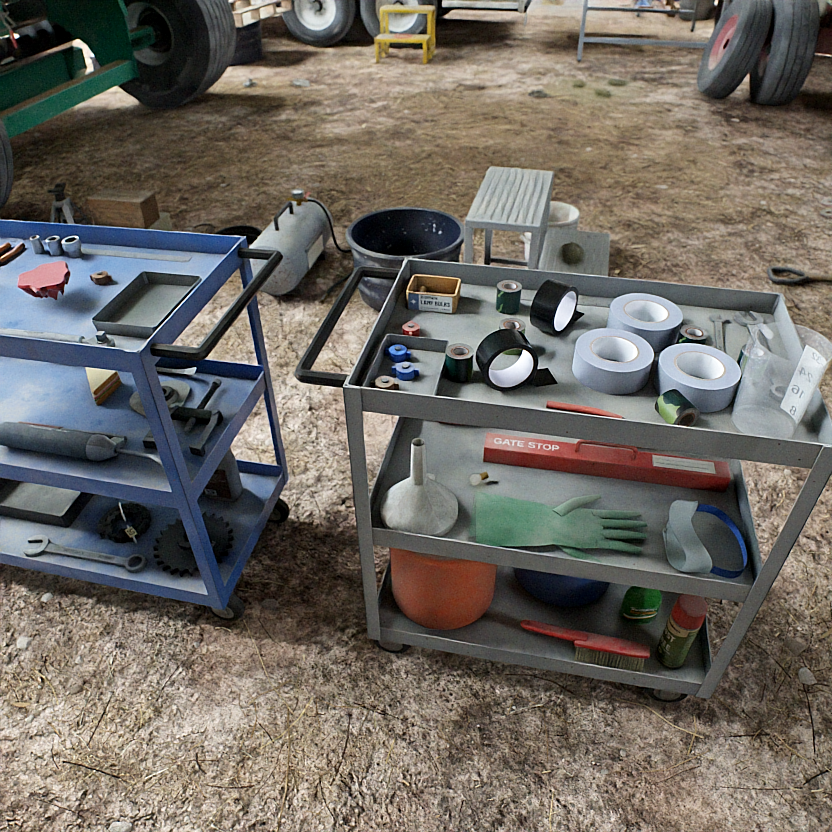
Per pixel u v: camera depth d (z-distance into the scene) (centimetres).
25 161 455.0
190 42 504.5
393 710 156.3
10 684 161.6
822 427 104.0
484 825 136.8
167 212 344.9
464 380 117.8
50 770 145.8
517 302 133.8
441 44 712.9
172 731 152.8
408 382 117.6
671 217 363.9
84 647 169.6
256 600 180.3
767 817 136.1
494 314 135.0
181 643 170.4
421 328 131.5
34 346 120.2
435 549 131.4
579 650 151.8
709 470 142.1
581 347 117.1
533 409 105.0
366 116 513.2
